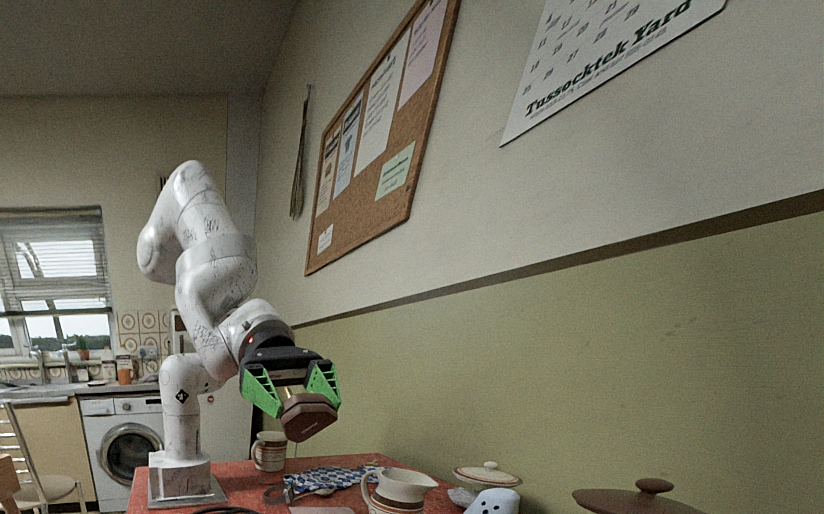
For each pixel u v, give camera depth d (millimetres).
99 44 1332
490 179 562
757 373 322
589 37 424
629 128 397
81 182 1731
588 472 456
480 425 607
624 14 392
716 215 340
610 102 412
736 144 326
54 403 1745
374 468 712
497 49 538
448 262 652
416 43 686
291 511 555
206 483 624
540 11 477
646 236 389
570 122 452
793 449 306
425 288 711
